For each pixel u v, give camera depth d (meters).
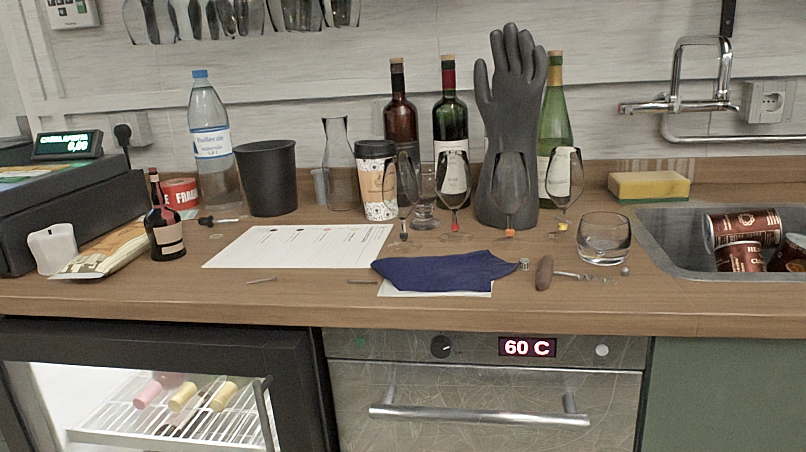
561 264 0.779
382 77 1.165
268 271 0.830
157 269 0.870
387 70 1.180
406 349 0.745
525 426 0.684
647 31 1.059
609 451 0.747
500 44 0.867
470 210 1.061
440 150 1.034
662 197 1.024
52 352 0.782
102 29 1.262
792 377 0.655
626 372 0.698
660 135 1.126
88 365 0.783
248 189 1.093
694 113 1.098
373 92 1.181
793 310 0.606
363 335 0.749
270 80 1.235
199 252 0.935
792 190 1.047
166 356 0.742
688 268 1.023
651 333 0.636
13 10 1.262
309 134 1.265
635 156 1.151
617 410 0.720
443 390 0.759
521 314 0.658
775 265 0.903
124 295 0.778
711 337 0.656
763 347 0.648
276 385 0.725
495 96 0.903
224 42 1.221
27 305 0.802
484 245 0.873
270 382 0.711
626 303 0.652
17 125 1.452
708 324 0.619
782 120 1.027
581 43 1.090
